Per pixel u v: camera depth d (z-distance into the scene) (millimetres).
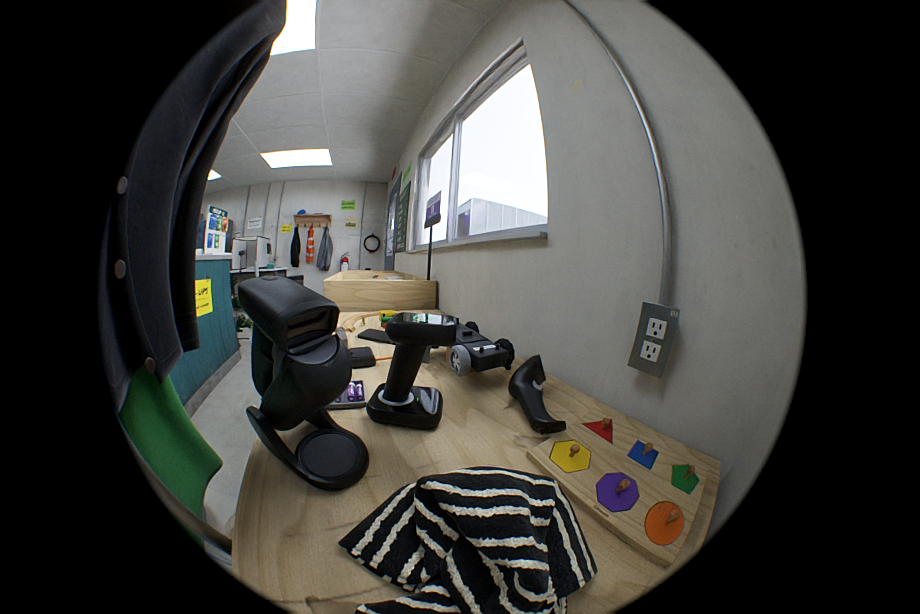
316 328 142
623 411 266
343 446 187
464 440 244
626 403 264
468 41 618
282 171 2352
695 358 152
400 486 158
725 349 98
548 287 474
